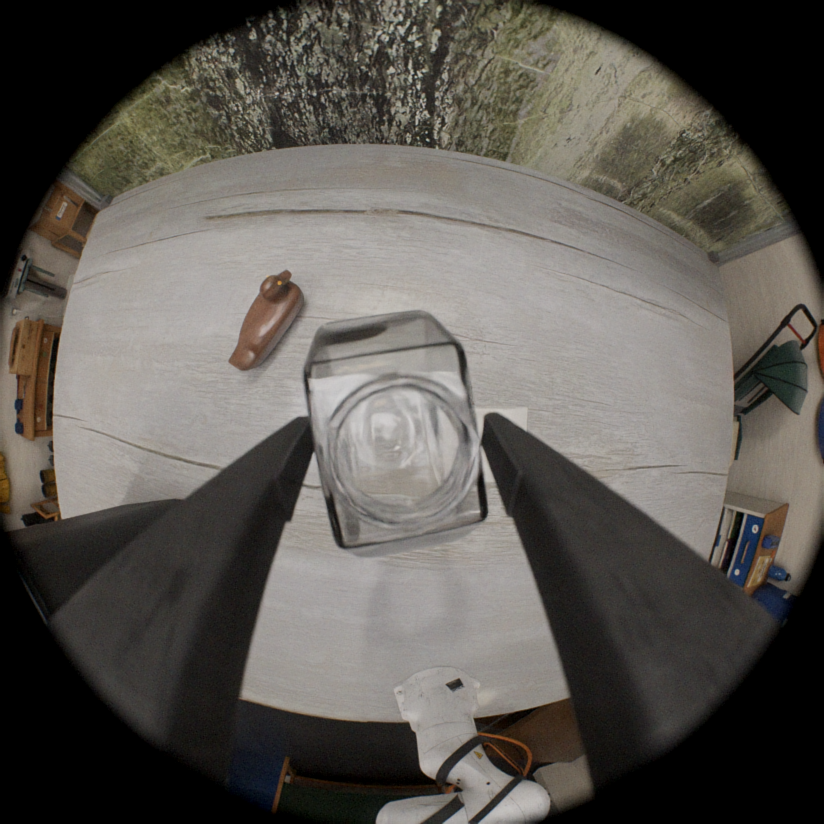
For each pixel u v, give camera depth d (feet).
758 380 2.304
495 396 1.561
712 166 0.828
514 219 1.573
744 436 3.381
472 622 1.558
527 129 1.228
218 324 1.450
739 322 3.420
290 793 2.695
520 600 1.579
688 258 1.703
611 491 0.196
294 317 1.424
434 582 1.540
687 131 0.702
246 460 0.240
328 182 1.490
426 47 0.720
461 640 1.554
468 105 1.120
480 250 1.556
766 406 2.865
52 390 3.304
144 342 1.405
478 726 4.398
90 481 1.354
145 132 0.845
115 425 1.385
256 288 1.466
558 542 0.166
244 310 1.462
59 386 1.315
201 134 1.105
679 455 1.673
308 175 1.479
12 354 1.786
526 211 1.580
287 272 1.246
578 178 1.552
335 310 1.500
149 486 1.409
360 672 1.507
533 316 1.577
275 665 1.464
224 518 0.172
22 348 1.958
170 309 1.420
